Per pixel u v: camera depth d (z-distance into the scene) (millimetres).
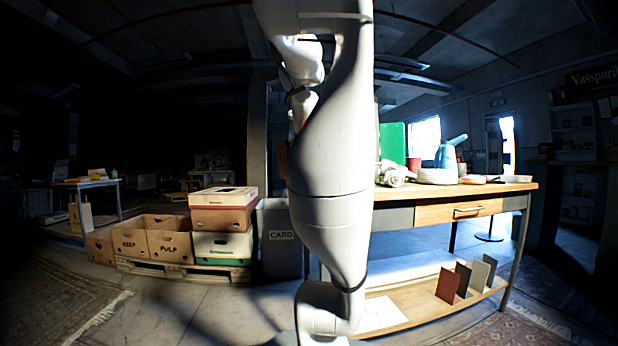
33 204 1261
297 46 259
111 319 685
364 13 135
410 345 732
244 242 1333
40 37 1062
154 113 7530
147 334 691
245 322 954
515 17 1680
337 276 226
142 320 778
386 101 5945
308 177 182
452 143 864
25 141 4341
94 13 1461
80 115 5409
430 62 4029
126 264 1217
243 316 1004
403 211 615
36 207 1318
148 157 8693
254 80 4287
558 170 1232
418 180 763
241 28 3047
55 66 2025
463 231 2275
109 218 1883
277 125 9387
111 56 2614
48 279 691
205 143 9045
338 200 183
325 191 181
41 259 856
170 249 1275
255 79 4288
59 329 397
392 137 877
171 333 754
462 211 604
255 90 4305
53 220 1299
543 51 1862
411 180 812
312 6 137
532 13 1385
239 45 3620
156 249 1263
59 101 3030
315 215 192
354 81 159
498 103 3340
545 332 438
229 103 5722
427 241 2097
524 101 2644
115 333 603
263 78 4307
